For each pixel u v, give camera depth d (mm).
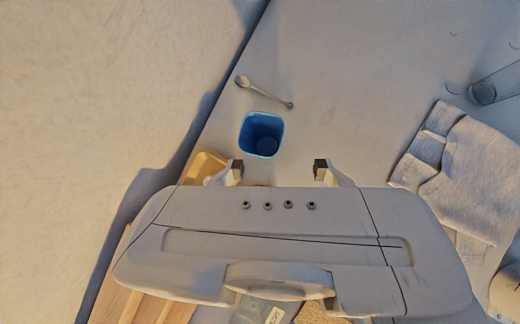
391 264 75
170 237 96
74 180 176
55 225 176
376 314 63
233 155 326
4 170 118
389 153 286
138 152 241
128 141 217
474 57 266
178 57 223
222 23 263
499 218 246
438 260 72
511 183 243
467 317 64
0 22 82
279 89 316
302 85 309
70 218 190
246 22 317
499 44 259
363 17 295
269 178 315
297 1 313
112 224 257
